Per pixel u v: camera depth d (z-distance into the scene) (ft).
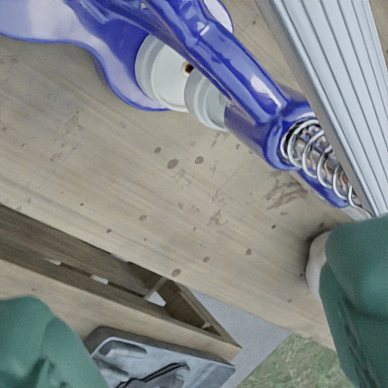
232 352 3.277
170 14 0.583
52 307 2.478
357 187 0.548
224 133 1.065
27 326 0.299
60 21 0.781
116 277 3.437
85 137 0.936
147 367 2.979
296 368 6.981
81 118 0.915
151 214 1.087
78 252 3.358
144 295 3.634
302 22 0.319
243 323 5.892
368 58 0.371
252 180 1.161
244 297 1.351
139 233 1.098
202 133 1.041
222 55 0.631
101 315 2.639
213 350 3.182
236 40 0.636
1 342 0.287
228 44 0.630
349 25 0.335
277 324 1.476
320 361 7.162
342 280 0.275
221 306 5.578
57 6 0.768
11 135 0.875
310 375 7.238
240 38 0.972
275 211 1.242
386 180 0.525
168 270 1.187
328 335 1.622
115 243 1.084
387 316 0.261
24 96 0.852
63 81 0.868
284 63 1.042
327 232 1.328
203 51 0.630
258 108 0.673
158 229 1.115
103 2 0.772
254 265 1.305
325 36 0.332
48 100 0.873
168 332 2.922
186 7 0.586
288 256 1.345
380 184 0.527
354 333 0.266
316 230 1.342
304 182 0.799
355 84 0.383
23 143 0.891
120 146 0.976
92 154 0.959
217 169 1.103
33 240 3.049
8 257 2.294
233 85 0.649
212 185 1.119
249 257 1.283
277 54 1.025
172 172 1.057
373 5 1.066
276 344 6.389
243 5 0.940
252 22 0.966
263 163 1.150
